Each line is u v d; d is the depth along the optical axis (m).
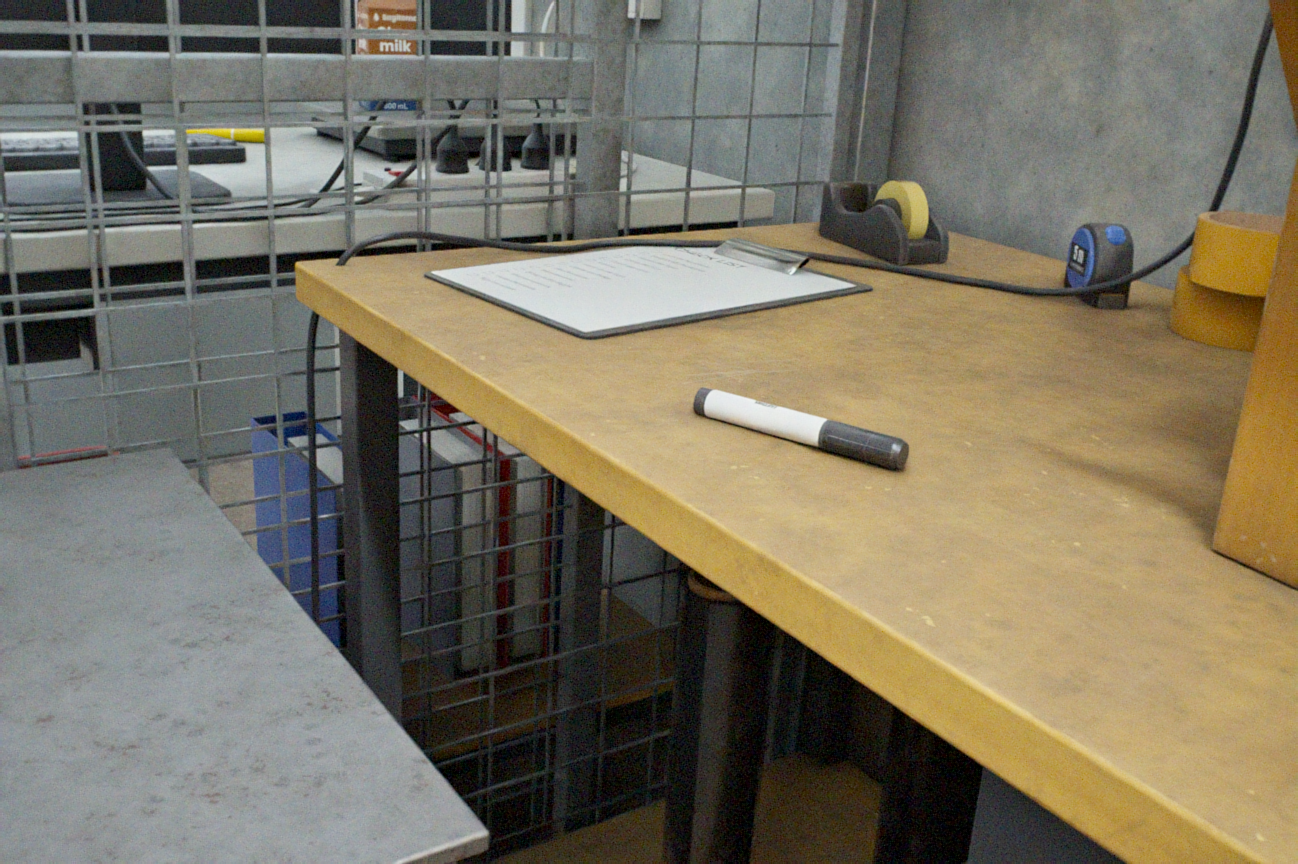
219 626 0.800
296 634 0.796
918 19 1.443
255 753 0.677
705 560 0.656
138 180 1.315
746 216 1.598
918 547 0.626
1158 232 1.231
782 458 0.730
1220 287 0.981
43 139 1.552
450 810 0.641
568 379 0.846
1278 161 1.123
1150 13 1.205
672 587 2.038
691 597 1.066
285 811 0.633
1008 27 1.342
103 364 1.108
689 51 1.802
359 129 1.671
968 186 1.418
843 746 1.649
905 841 1.271
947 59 1.416
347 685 0.744
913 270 1.191
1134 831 0.456
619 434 0.753
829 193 1.327
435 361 0.899
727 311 1.022
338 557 1.655
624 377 0.856
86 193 1.059
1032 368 0.929
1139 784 0.452
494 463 1.360
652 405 0.805
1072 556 0.626
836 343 0.963
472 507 1.710
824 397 0.839
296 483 1.684
